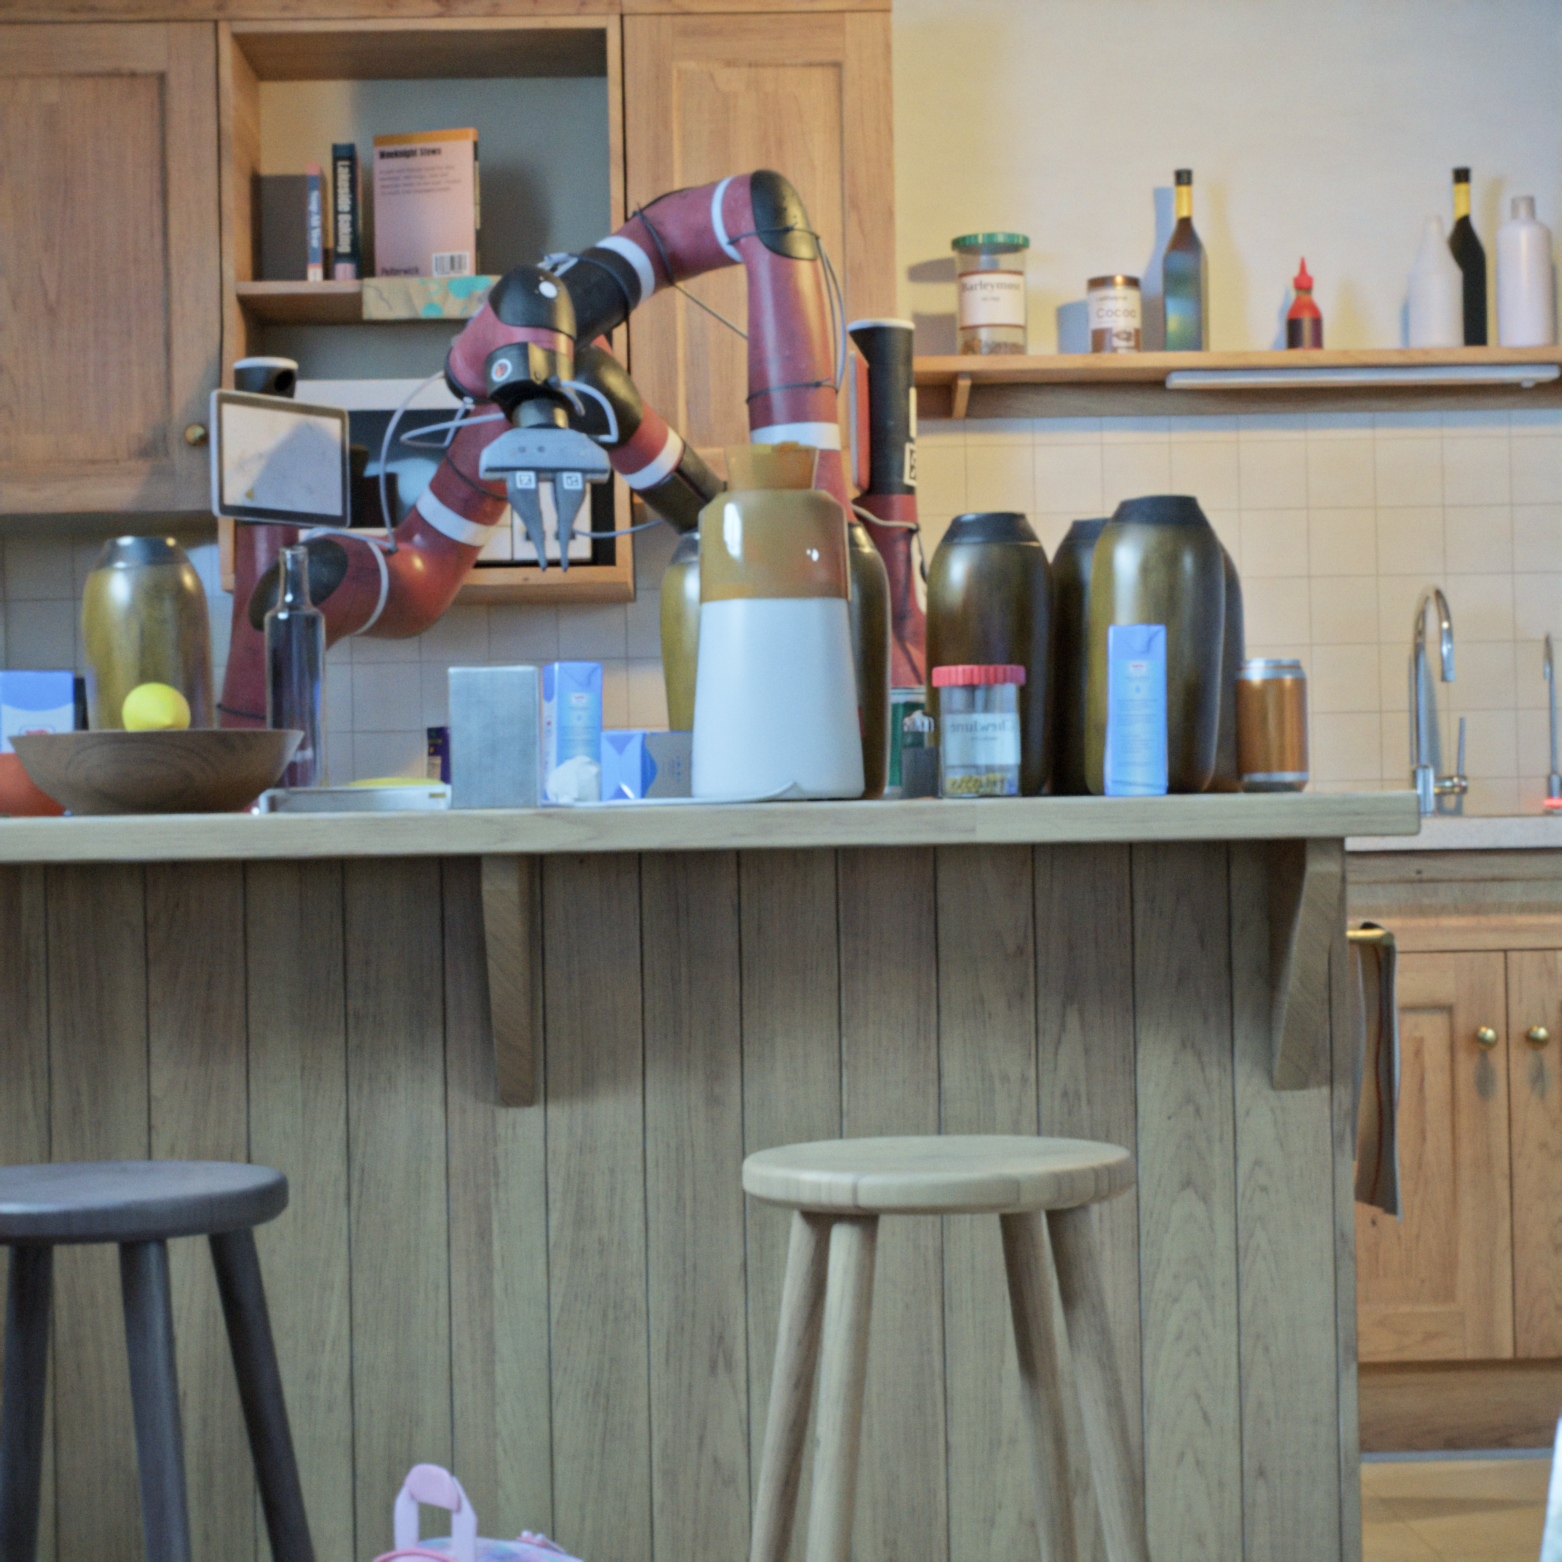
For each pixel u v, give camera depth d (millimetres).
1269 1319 3125
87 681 3300
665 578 3380
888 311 4895
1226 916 3130
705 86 4897
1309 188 5245
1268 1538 3122
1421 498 5233
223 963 3108
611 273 3872
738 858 3122
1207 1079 3127
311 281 4884
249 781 2985
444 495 4331
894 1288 3118
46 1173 2613
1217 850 3130
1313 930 2981
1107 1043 3125
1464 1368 4705
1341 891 3132
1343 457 5231
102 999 3105
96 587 3281
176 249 4873
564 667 3358
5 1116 3102
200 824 2870
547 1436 3109
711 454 4886
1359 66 5250
